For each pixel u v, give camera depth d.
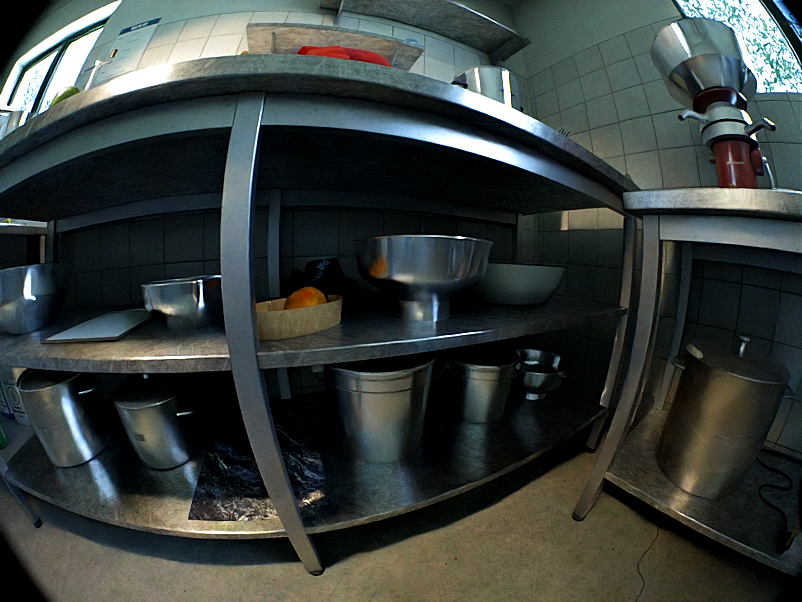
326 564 0.394
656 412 0.615
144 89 0.133
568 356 1.099
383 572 0.391
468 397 0.687
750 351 0.262
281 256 0.789
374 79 0.249
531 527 0.495
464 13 0.685
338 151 0.465
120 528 0.230
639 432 0.545
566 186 0.466
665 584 0.176
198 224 0.653
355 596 0.320
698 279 0.556
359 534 0.497
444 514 0.574
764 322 0.327
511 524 0.517
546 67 0.947
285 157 0.464
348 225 0.863
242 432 0.579
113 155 0.224
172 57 0.432
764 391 0.181
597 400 0.765
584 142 0.895
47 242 0.326
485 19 0.706
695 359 0.358
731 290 0.442
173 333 0.322
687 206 0.272
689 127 0.460
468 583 0.358
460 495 0.644
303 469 0.491
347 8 0.645
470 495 0.641
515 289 0.603
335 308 0.423
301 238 0.806
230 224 0.247
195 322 0.335
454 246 0.388
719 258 0.450
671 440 0.378
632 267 0.635
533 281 0.590
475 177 0.631
